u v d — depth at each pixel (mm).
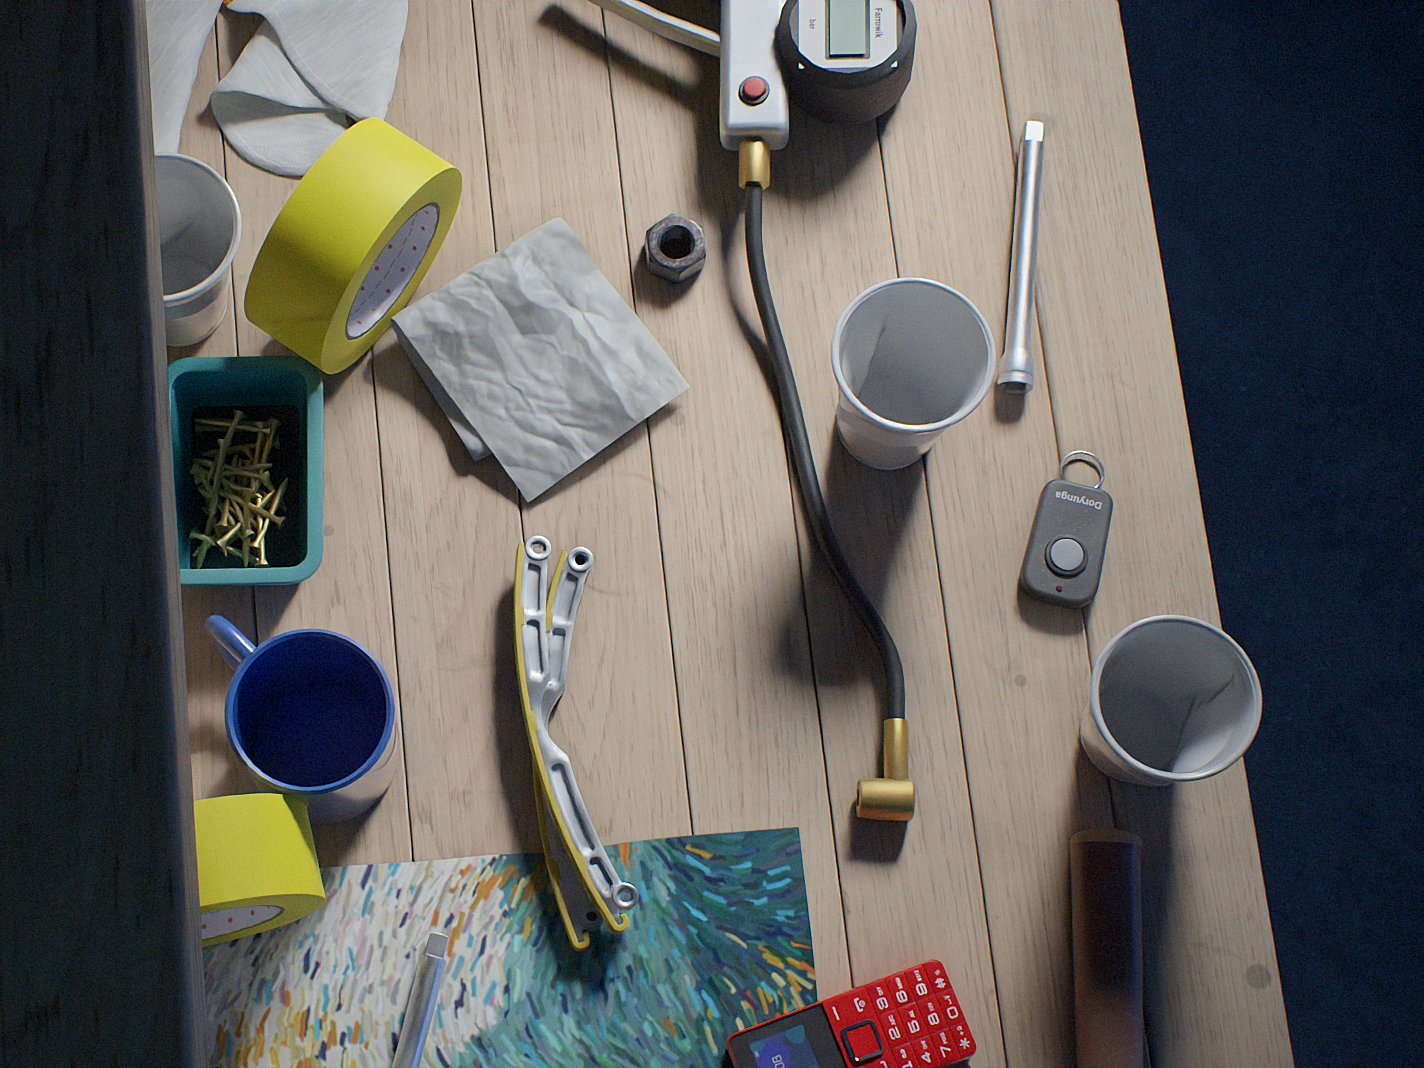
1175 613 1338
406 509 1356
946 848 1308
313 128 1407
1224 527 2284
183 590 1346
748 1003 1288
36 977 364
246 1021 1288
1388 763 2229
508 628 1339
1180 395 1368
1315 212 2359
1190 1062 1279
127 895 367
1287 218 2357
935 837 1309
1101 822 1310
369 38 1411
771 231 1394
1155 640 1256
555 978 1292
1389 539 2279
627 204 1399
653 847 1309
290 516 1350
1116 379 1370
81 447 384
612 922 1277
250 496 1339
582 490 1358
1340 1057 2166
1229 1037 1282
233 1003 1291
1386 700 2243
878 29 1361
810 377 1372
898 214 1395
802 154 1405
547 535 1352
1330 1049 2167
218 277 1288
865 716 1325
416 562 1349
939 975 1277
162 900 367
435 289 1387
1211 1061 1279
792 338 1378
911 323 1316
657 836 1311
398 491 1359
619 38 1424
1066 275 1386
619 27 1425
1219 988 1289
